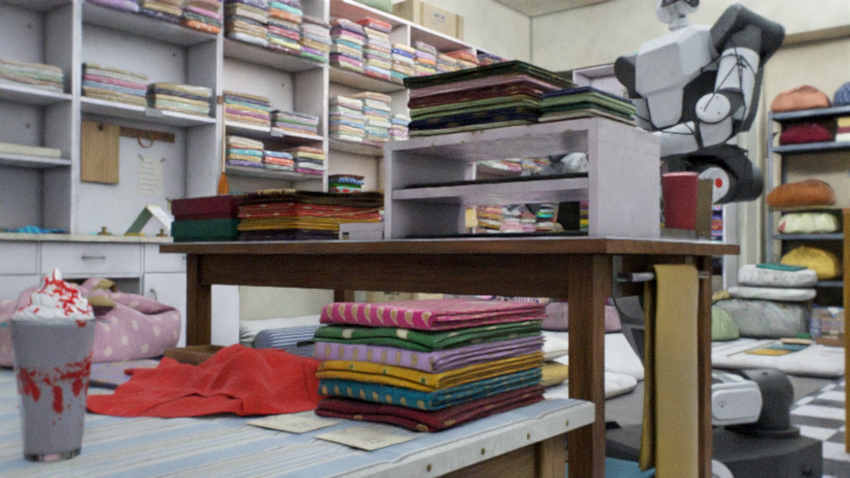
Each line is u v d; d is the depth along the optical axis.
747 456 2.048
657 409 1.503
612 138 1.365
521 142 1.492
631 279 1.430
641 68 2.271
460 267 1.561
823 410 3.561
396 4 5.904
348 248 1.667
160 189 4.449
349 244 1.666
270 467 0.858
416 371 1.028
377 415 1.069
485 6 7.009
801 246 6.104
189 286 2.102
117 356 1.631
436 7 5.991
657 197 1.516
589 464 1.367
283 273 1.887
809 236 5.969
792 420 3.338
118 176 4.213
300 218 1.818
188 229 2.056
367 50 5.274
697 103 2.137
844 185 6.184
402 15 5.860
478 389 1.100
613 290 1.454
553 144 1.517
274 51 4.731
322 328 1.135
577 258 1.387
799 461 2.127
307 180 5.132
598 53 7.157
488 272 1.519
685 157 2.190
